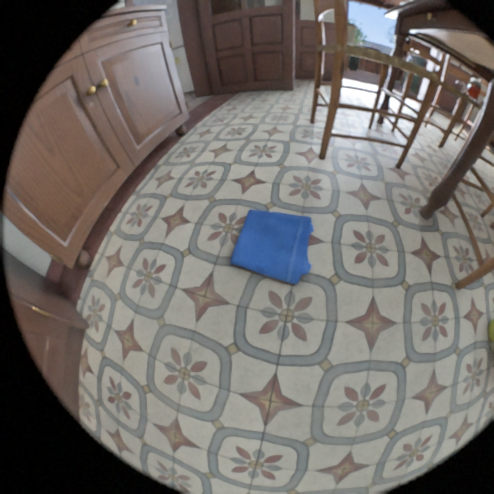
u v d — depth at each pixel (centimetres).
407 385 23.6
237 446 17.5
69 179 26.3
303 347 31.6
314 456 15.9
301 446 17.9
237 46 95.8
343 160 65.4
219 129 85.2
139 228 48.9
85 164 31.2
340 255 43.1
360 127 85.7
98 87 23.5
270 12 67.1
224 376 27.7
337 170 61.7
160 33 32.2
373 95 144.0
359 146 72.6
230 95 132.5
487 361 19.1
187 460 12.1
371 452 14.3
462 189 59.6
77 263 34.1
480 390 14.3
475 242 30.4
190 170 64.5
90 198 36.7
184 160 69.3
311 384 26.9
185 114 75.7
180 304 36.2
